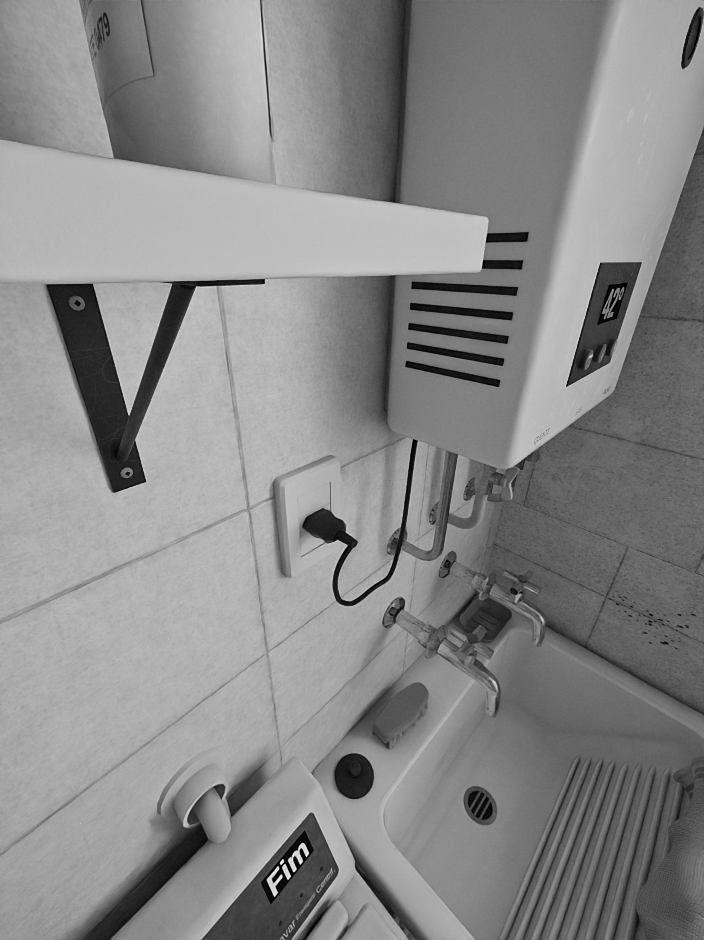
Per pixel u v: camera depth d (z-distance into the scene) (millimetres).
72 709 311
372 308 399
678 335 608
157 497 302
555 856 718
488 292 324
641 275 465
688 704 780
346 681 642
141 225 70
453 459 477
